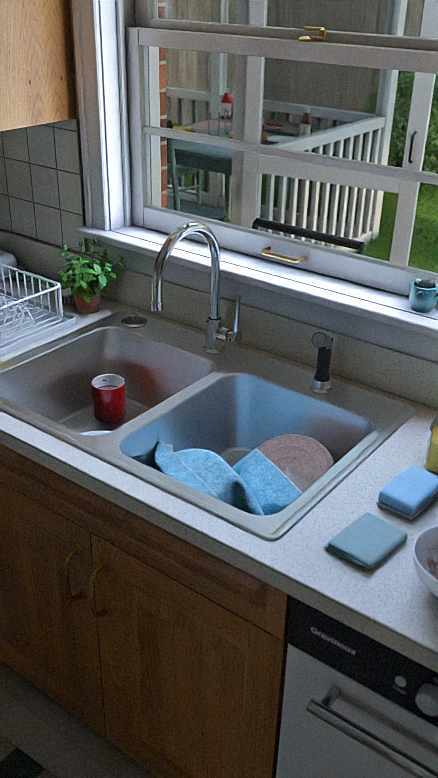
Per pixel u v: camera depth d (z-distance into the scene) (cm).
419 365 159.2
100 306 205.0
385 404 161.5
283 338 178.2
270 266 180.5
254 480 155.2
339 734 127.3
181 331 191.5
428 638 105.5
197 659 146.2
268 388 170.3
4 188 220.8
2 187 221.2
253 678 137.4
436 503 132.3
